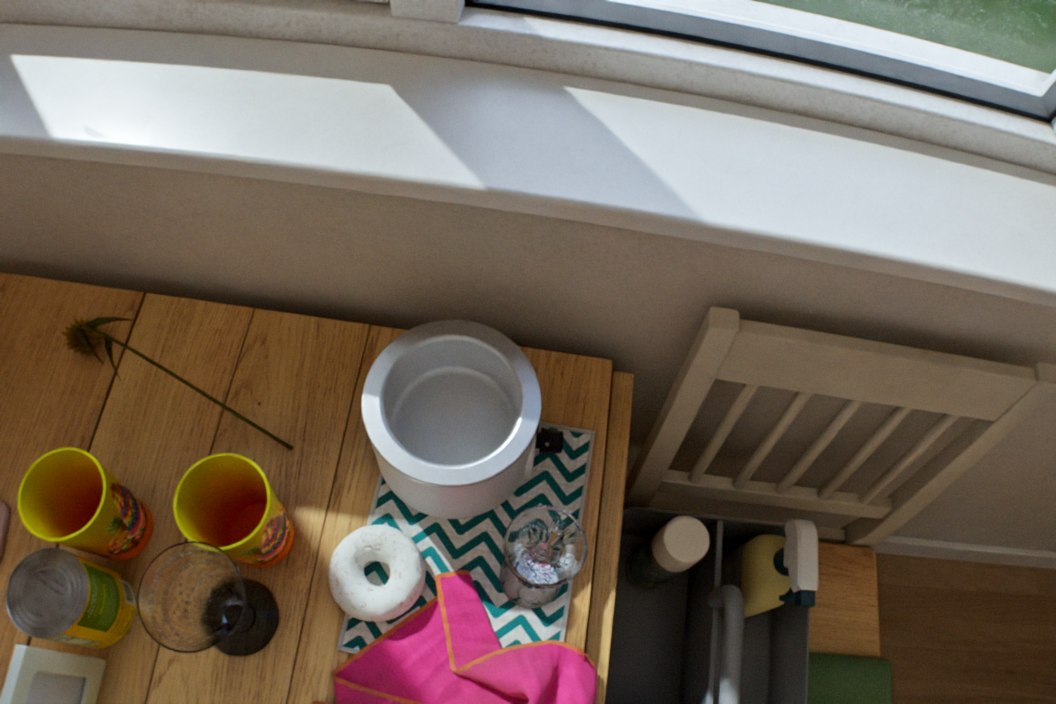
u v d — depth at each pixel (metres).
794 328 0.687
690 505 1.367
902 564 1.484
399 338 0.664
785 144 0.583
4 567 0.660
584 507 0.733
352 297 0.815
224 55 0.584
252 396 0.756
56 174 0.661
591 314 0.783
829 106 0.590
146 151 0.540
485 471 0.619
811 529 0.779
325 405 0.758
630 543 1.014
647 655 0.952
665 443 0.847
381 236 0.700
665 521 0.952
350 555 0.662
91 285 0.796
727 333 0.677
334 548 0.698
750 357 0.706
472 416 0.707
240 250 0.753
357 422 0.753
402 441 0.692
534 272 0.725
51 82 0.563
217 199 0.674
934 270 0.549
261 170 0.547
